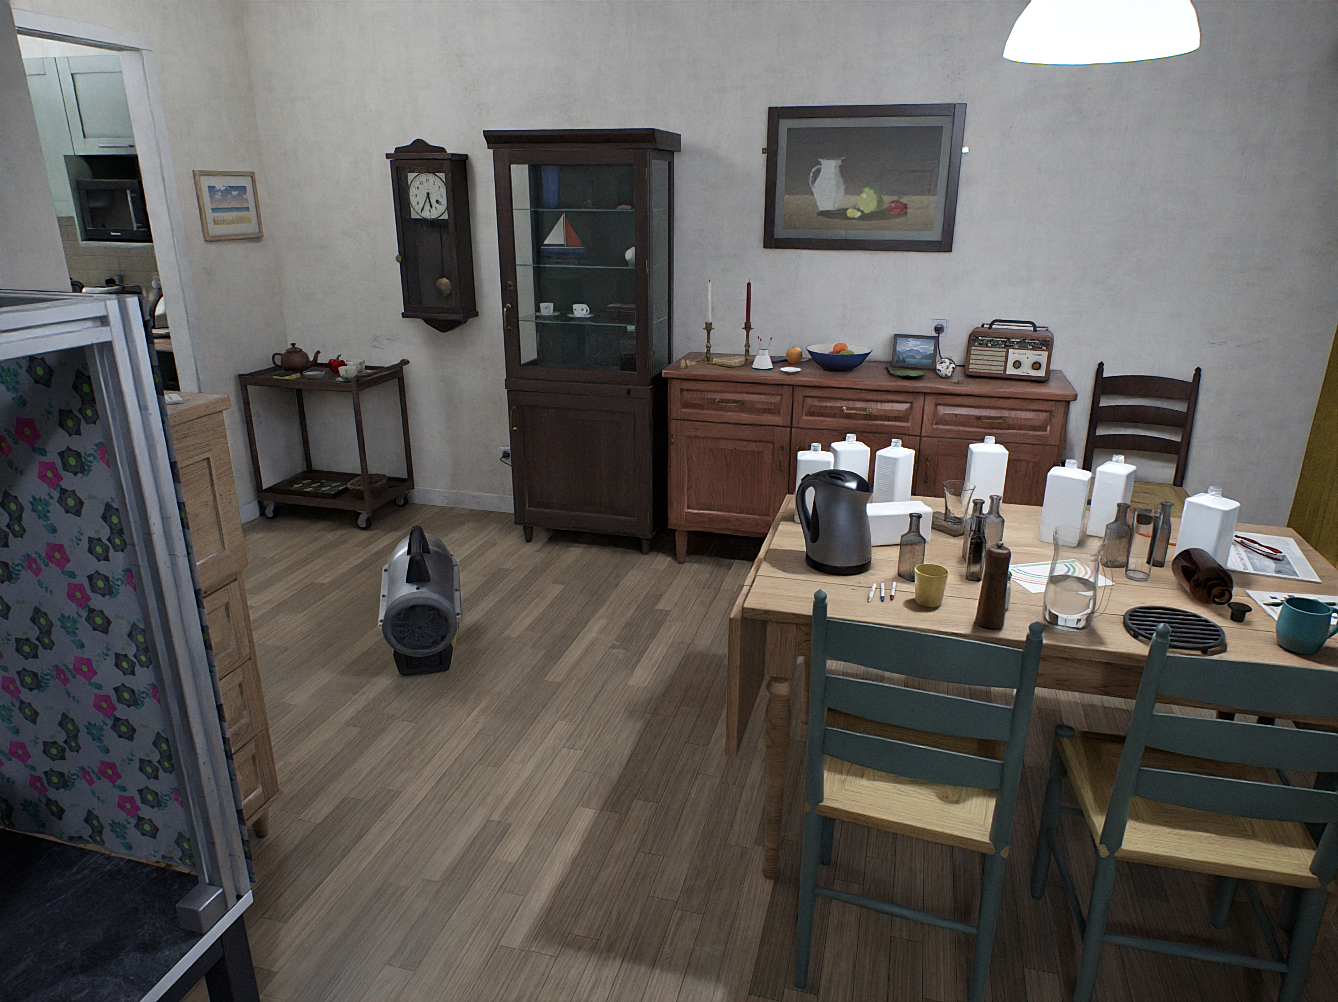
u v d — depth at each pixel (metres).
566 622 3.467
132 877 1.177
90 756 1.169
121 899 1.141
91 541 1.048
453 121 4.063
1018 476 3.450
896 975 1.917
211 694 1.059
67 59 4.099
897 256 3.757
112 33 3.509
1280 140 3.287
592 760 2.632
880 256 3.775
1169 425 3.627
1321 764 1.467
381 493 4.527
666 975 1.914
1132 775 1.563
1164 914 2.081
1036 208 3.565
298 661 3.174
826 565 2.052
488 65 3.943
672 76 3.760
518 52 3.892
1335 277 3.379
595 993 1.871
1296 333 3.470
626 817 2.394
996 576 1.768
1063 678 1.817
